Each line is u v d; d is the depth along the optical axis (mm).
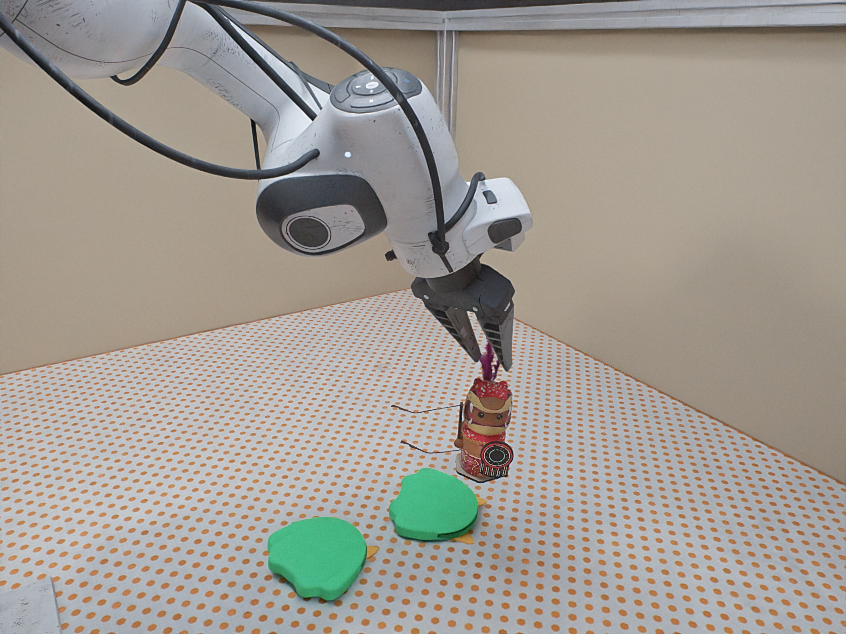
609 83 1173
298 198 516
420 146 501
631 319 1239
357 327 1467
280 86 502
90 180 1208
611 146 1197
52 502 895
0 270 1175
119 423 1083
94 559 798
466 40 1478
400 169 507
